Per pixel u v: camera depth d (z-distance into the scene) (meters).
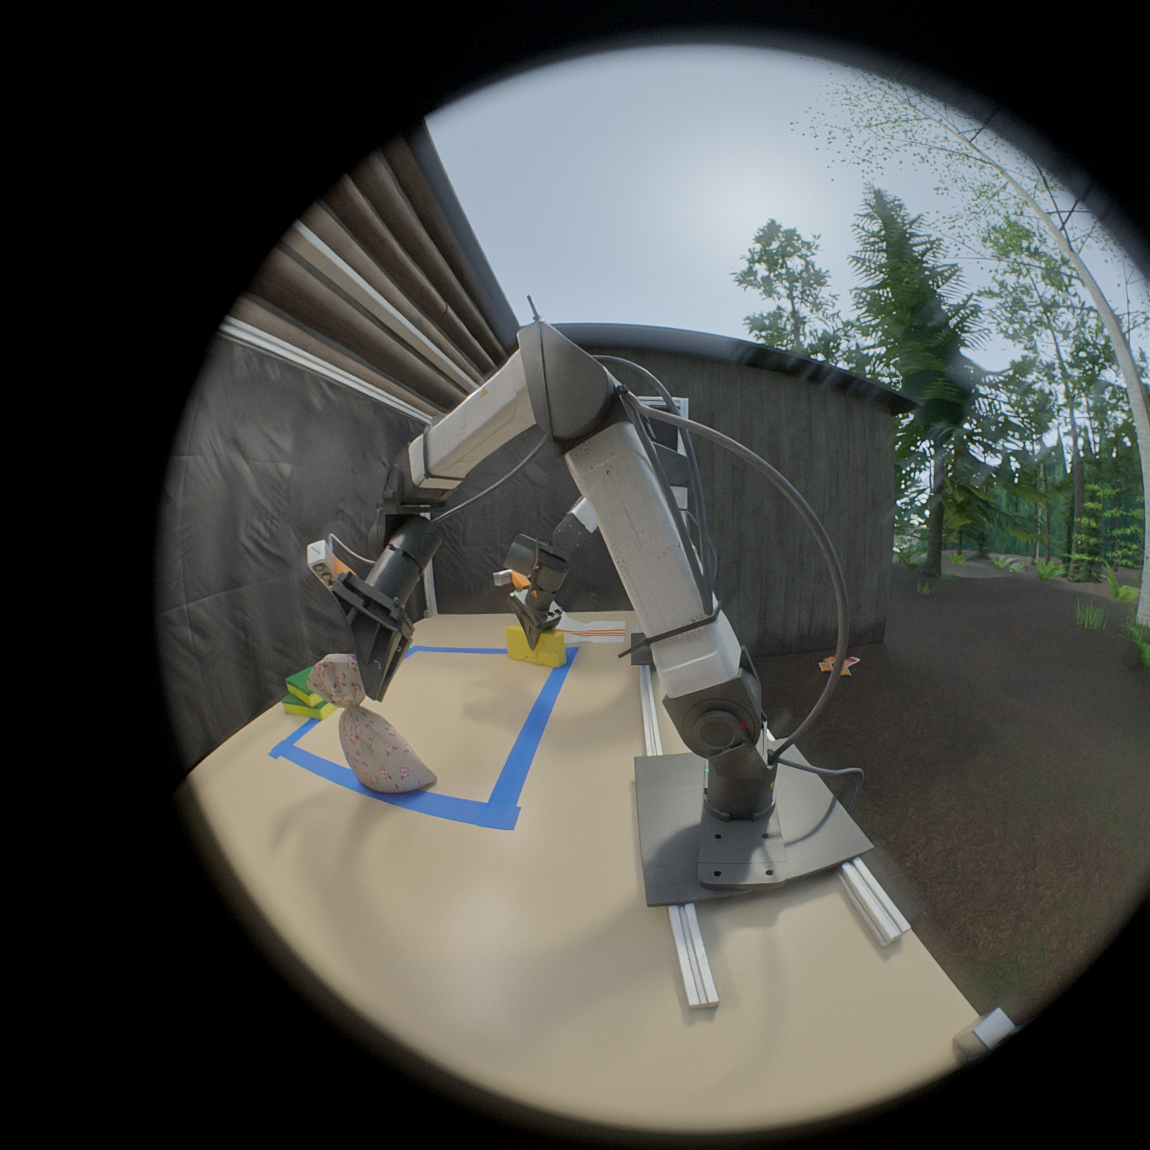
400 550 0.267
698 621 0.223
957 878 0.564
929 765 1.173
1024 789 0.803
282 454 0.265
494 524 1.029
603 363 2.009
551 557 0.591
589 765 0.368
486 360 1.311
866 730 1.547
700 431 0.176
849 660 2.506
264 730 0.178
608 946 0.142
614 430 0.208
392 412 0.658
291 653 0.332
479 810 0.257
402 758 0.238
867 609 2.795
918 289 4.141
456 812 0.243
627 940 0.150
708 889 0.186
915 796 1.007
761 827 0.241
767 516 2.455
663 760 0.353
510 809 0.271
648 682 0.571
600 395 0.194
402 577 0.267
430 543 0.302
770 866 0.197
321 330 0.260
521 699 0.514
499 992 0.074
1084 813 0.479
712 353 2.171
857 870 0.192
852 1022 0.062
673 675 0.233
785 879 0.184
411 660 0.602
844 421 2.442
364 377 0.499
